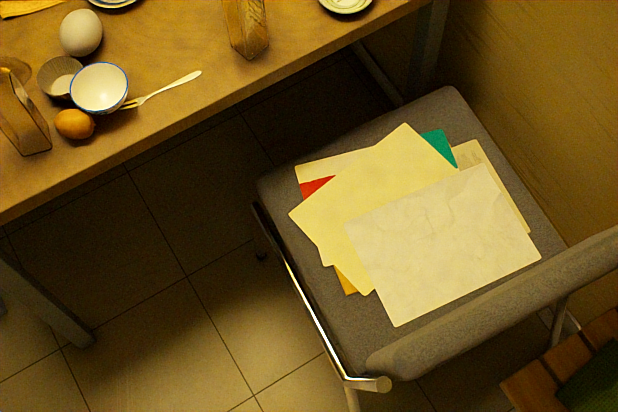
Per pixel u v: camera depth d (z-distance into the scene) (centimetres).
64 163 112.9
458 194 140.5
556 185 148.5
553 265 98.0
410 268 134.6
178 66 119.9
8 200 110.4
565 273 96.4
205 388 172.0
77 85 113.7
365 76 206.5
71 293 181.5
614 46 112.5
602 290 153.2
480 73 153.2
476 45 149.0
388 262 135.0
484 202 139.9
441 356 92.7
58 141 114.4
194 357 174.9
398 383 172.2
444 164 143.1
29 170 112.4
